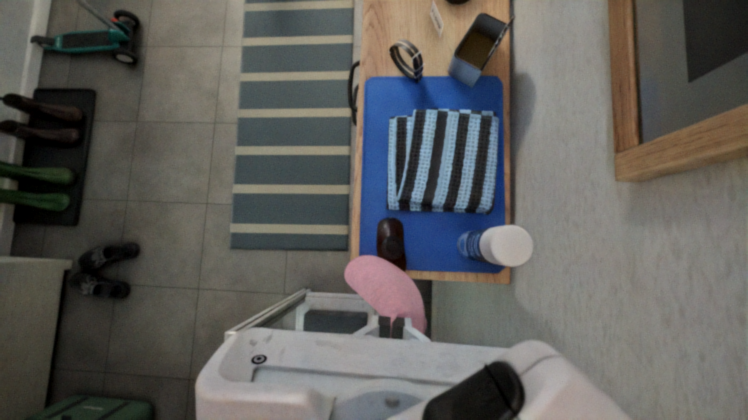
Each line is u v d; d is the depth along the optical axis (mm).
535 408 73
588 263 413
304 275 1624
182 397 1599
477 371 93
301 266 1630
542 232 535
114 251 1672
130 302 1672
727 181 249
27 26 1805
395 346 192
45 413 1447
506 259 429
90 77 1836
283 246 1642
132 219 1722
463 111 645
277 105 1730
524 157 615
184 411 1590
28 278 1496
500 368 88
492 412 78
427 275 629
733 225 244
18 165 1641
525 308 586
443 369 173
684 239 283
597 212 399
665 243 302
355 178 661
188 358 1618
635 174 307
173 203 1716
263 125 1723
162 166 1744
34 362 1537
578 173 441
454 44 678
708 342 259
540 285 534
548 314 506
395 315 248
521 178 625
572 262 447
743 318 235
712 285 257
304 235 1641
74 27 1880
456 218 636
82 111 1783
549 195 517
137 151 1764
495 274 620
